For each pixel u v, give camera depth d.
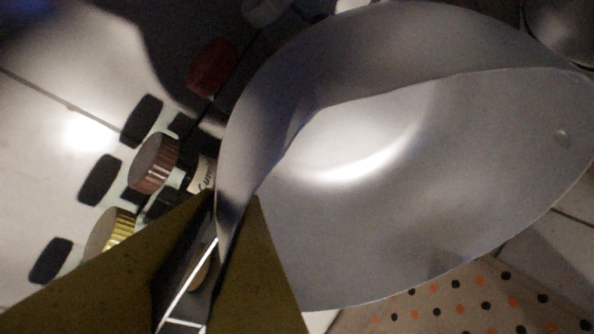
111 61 0.307
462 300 0.472
